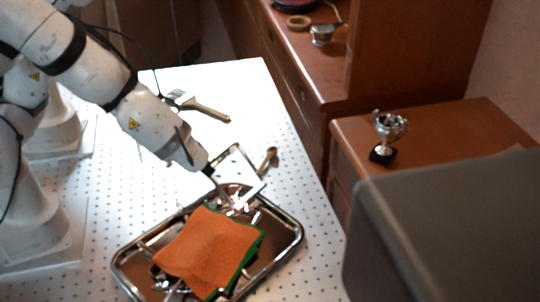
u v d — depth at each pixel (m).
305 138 1.577
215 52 3.158
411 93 1.324
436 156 1.080
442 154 1.085
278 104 1.323
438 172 0.172
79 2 0.989
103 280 0.858
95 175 1.088
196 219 0.941
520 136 1.137
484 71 1.275
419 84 1.314
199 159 0.724
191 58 2.986
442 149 1.100
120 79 0.661
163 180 1.071
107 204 1.016
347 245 0.189
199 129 1.229
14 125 0.787
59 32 0.612
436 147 1.106
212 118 1.270
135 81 0.736
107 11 2.155
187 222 0.937
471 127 1.168
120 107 0.680
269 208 0.986
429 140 1.128
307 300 0.819
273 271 0.868
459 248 0.144
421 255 0.142
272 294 0.830
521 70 1.134
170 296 0.788
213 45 3.242
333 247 0.911
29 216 0.855
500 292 0.131
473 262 0.140
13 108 0.805
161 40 2.568
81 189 1.051
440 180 0.168
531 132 1.133
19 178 0.806
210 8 3.771
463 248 0.144
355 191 0.172
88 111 1.301
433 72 1.298
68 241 0.914
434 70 1.295
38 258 0.887
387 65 1.244
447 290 0.132
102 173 1.093
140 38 2.367
